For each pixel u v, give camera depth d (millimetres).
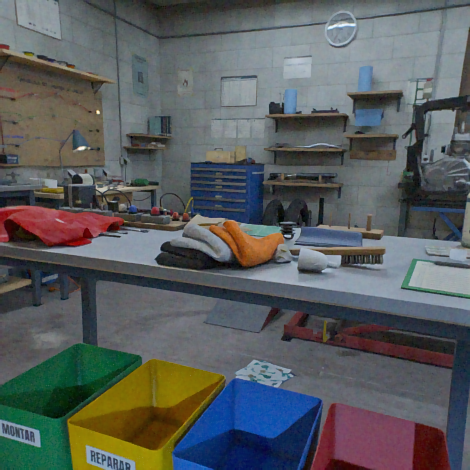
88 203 1568
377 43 4204
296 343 2542
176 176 5290
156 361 1476
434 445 1161
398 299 693
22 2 3383
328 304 789
